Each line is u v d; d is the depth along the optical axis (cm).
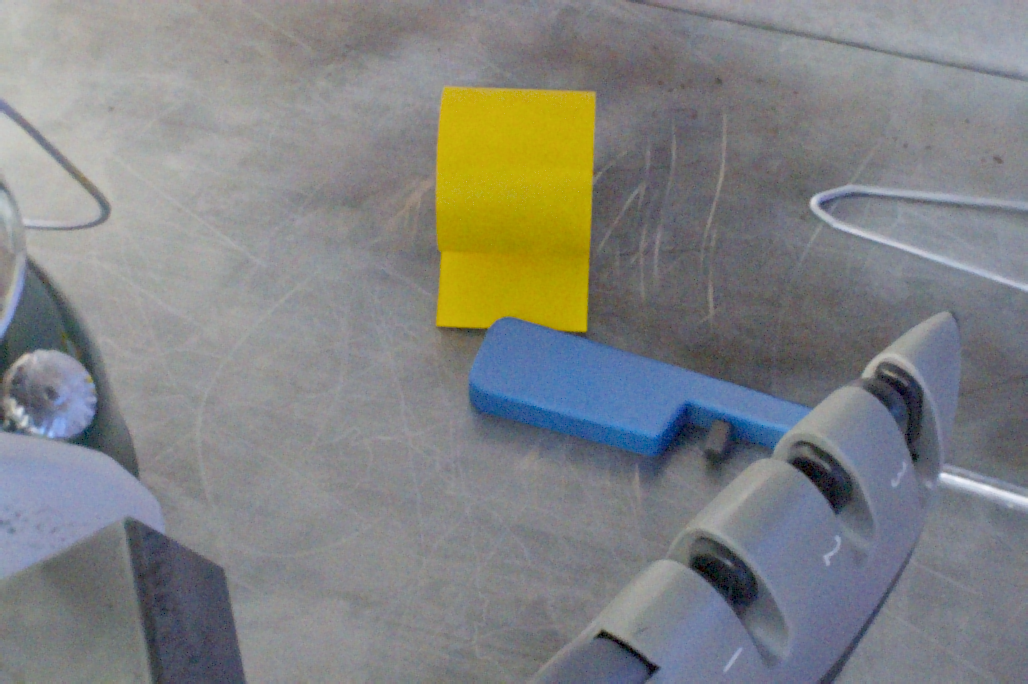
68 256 90.3
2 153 92.9
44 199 91.7
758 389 87.1
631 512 84.4
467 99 86.5
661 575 44.6
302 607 82.4
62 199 91.7
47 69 95.2
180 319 88.8
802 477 46.0
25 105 94.2
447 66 95.2
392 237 90.8
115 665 29.6
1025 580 82.9
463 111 86.0
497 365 85.6
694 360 87.8
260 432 86.2
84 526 42.4
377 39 96.0
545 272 89.7
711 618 44.3
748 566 45.2
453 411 86.6
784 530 45.5
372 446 85.9
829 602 47.3
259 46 95.8
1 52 95.6
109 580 30.3
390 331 88.5
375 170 92.5
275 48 95.7
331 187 92.0
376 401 86.9
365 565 83.3
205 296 89.3
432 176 92.3
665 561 45.0
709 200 91.7
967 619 82.1
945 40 94.4
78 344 77.8
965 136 93.3
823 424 46.8
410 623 82.1
